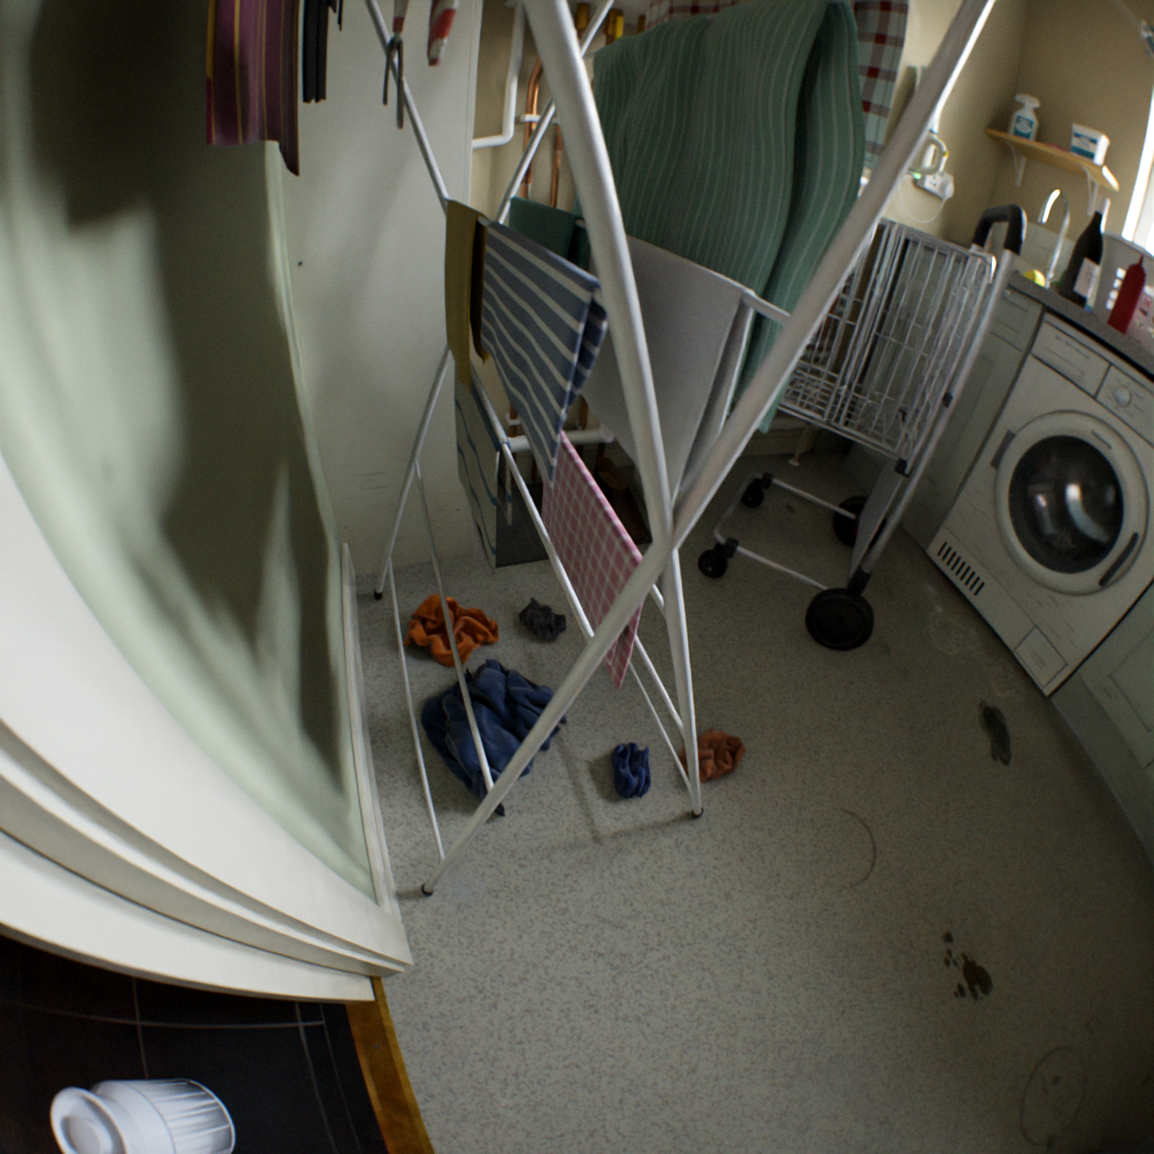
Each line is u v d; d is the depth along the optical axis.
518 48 0.661
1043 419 0.905
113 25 0.087
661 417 0.343
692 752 0.557
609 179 0.148
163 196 0.216
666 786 0.864
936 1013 0.534
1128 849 0.685
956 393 0.709
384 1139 0.398
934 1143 0.348
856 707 1.007
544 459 0.306
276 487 0.559
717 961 0.643
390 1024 0.534
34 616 0.111
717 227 0.344
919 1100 0.420
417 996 0.573
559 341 0.249
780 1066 0.509
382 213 0.664
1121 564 0.733
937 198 1.151
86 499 0.169
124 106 0.134
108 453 0.190
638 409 0.224
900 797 0.852
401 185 0.642
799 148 0.262
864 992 0.585
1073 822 0.769
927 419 0.796
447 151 0.624
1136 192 0.639
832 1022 0.554
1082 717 0.930
